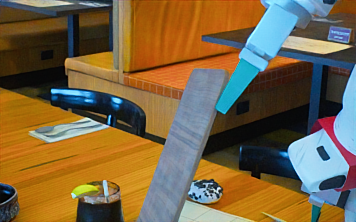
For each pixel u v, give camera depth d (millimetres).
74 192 1156
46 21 5674
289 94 4302
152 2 3839
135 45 3821
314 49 3122
